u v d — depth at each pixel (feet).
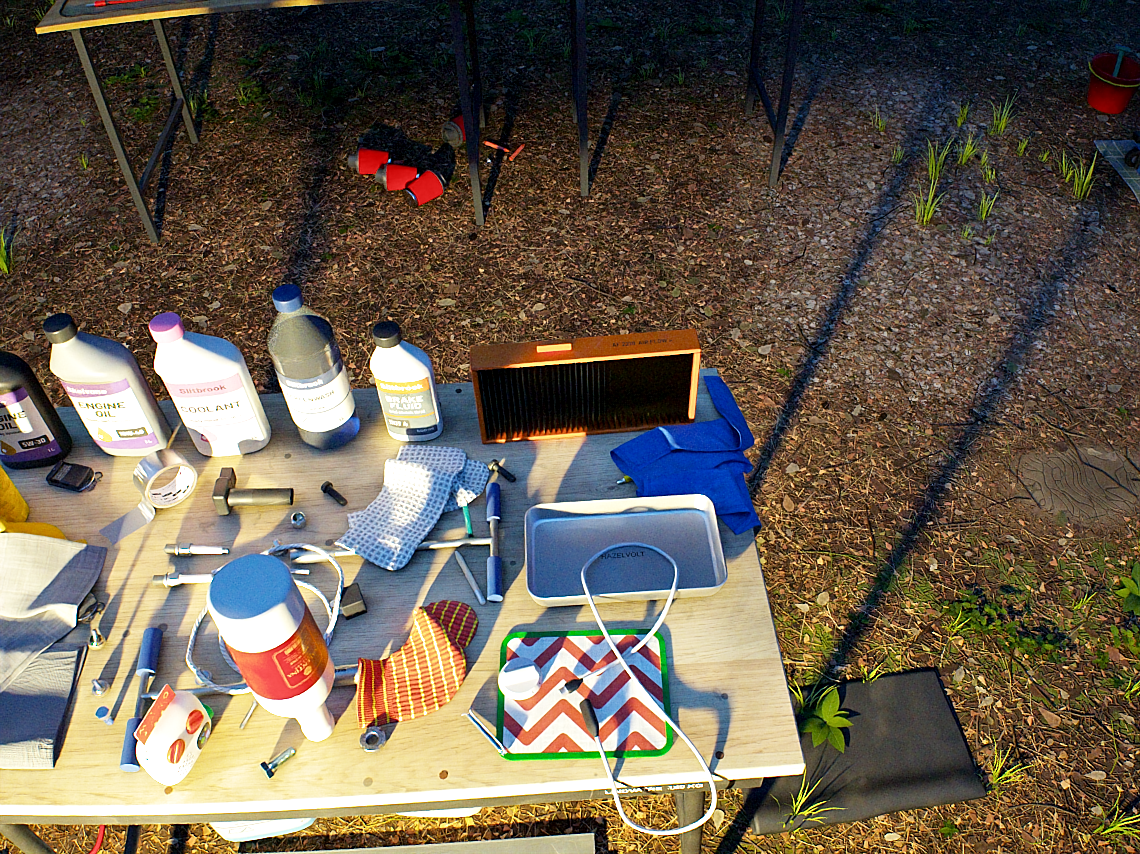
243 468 4.264
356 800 3.289
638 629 3.685
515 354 4.024
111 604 3.798
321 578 3.870
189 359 3.881
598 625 3.707
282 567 2.801
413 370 4.019
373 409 4.495
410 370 4.014
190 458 4.308
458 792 3.295
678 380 4.269
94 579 3.850
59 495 4.174
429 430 4.299
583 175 10.068
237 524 4.057
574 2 10.195
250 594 2.740
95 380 3.940
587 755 3.357
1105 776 5.948
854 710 6.285
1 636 3.681
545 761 3.352
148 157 10.906
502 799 3.409
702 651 3.628
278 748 3.394
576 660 3.601
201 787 3.298
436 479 4.068
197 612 3.772
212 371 3.916
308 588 3.830
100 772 3.328
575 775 3.318
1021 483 7.549
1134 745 6.080
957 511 7.369
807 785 5.793
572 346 4.053
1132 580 6.861
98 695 3.511
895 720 6.235
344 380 4.141
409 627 3.714
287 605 2.754
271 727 3.448
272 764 3.306
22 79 12.392
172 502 4.116
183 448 4.349
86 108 11.749
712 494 4.082
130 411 4.097
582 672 3.568
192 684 3.563
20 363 3.974
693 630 3.688
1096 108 11.381
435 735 3.421
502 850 5.725
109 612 3.773
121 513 4.104
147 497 3.994
